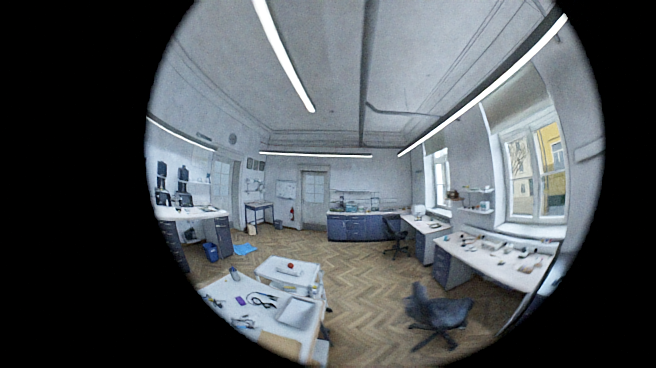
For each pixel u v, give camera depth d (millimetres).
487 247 945
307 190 4135
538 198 738
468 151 1944
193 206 672
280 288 630
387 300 1049
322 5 802
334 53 1457
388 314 770
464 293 830
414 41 1286
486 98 1521
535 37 223
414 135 4296
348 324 576
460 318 287
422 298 453
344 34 1197
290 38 1099
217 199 1737
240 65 1182
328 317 642
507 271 430
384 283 1460
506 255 647
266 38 974
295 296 437
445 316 366
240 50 947
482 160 1620
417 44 1325
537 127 848
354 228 3234
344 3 821
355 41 1307
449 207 2684
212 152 1610
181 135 535
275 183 3816
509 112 1142
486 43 1044
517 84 938
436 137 3064
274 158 4040
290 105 2543
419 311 409
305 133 4244
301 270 796
